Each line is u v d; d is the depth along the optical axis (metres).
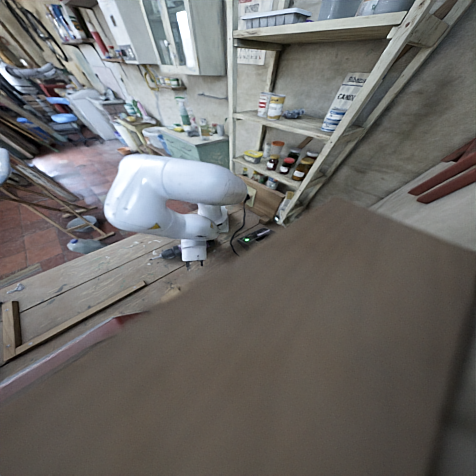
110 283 0.445
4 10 2.953
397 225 0.100
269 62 0.782
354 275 0.075
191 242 0.391
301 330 0.059
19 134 2.860
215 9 0.777
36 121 2.878
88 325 0.373
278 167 1.057
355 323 0.061
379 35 0.476
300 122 0.748
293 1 0.617
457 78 0.494
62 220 1.702
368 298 0.067
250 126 1.175
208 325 0.059
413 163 0.699
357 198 0.987
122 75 2.015
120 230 1.616
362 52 0.586
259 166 1.061
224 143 1.400
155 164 0.181
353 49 0.596
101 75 2.479
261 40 0.638
